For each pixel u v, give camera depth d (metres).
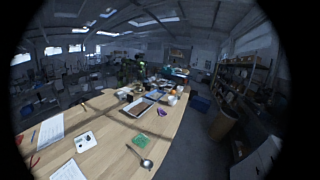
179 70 2.726
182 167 0.805
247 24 0.822
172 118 0.517
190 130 1.462
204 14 1.859
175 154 1.008
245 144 0.683
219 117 1.100
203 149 1.030
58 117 0.358
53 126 0.280
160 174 0.735
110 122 0.437
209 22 2.301
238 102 1.019
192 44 5.235
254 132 0.672
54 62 3.576
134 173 0.208
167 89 0.951
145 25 4.122
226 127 0.960
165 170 0.785
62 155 0.175
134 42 8.148
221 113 1.068
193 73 6.118
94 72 7.023
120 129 0.401
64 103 1.831
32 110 0.834
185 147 1.112
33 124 0.709
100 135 0.341
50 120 0.307
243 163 0.378
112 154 0.265
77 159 0.194
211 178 0.563
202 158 0.884
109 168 0.208
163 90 0.953
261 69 0.706
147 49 7.775
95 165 0.202
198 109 2.130
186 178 0.651
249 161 0.313
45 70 3.018
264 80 0.633
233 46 2.142
